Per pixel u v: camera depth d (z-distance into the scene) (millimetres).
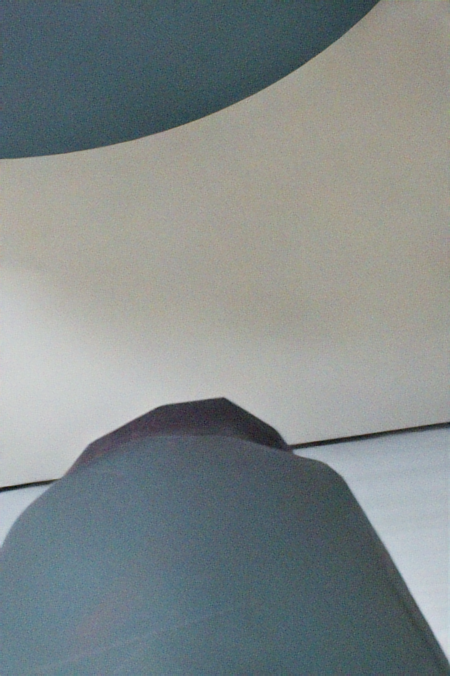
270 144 301
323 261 329
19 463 402
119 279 337
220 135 299
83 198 316
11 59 230
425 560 365
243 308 343
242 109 293
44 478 407
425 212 315
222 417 53
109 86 234
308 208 315
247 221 319
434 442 381
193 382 368
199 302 342
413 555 366
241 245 326
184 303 343
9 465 403
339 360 358
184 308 344
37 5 221
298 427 381
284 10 220
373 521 375
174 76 231
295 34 223
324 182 309
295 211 316
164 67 230
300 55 227
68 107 238
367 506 378
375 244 323
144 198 315
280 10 220
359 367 359
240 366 361
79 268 335
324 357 357
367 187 309
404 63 282
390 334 349
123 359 362
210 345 355
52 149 246
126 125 240
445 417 375
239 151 303
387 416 375
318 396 370
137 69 231
